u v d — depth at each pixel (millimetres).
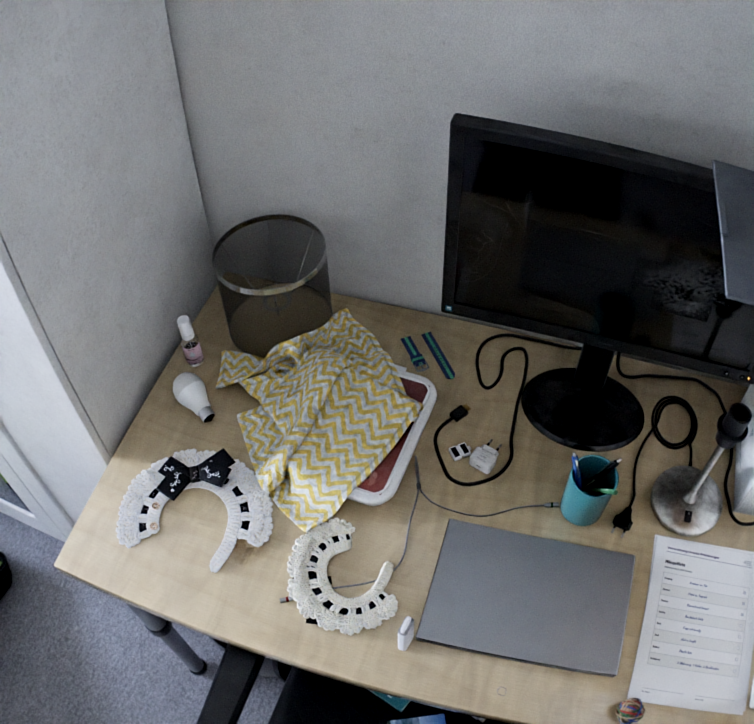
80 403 1153
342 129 1197
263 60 1129
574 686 959
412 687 973
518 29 956
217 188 1390
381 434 1208
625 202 927
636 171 882
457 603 1043
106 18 932
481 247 1074
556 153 905
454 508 1170
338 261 1445
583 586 1050
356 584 1084
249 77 1164
